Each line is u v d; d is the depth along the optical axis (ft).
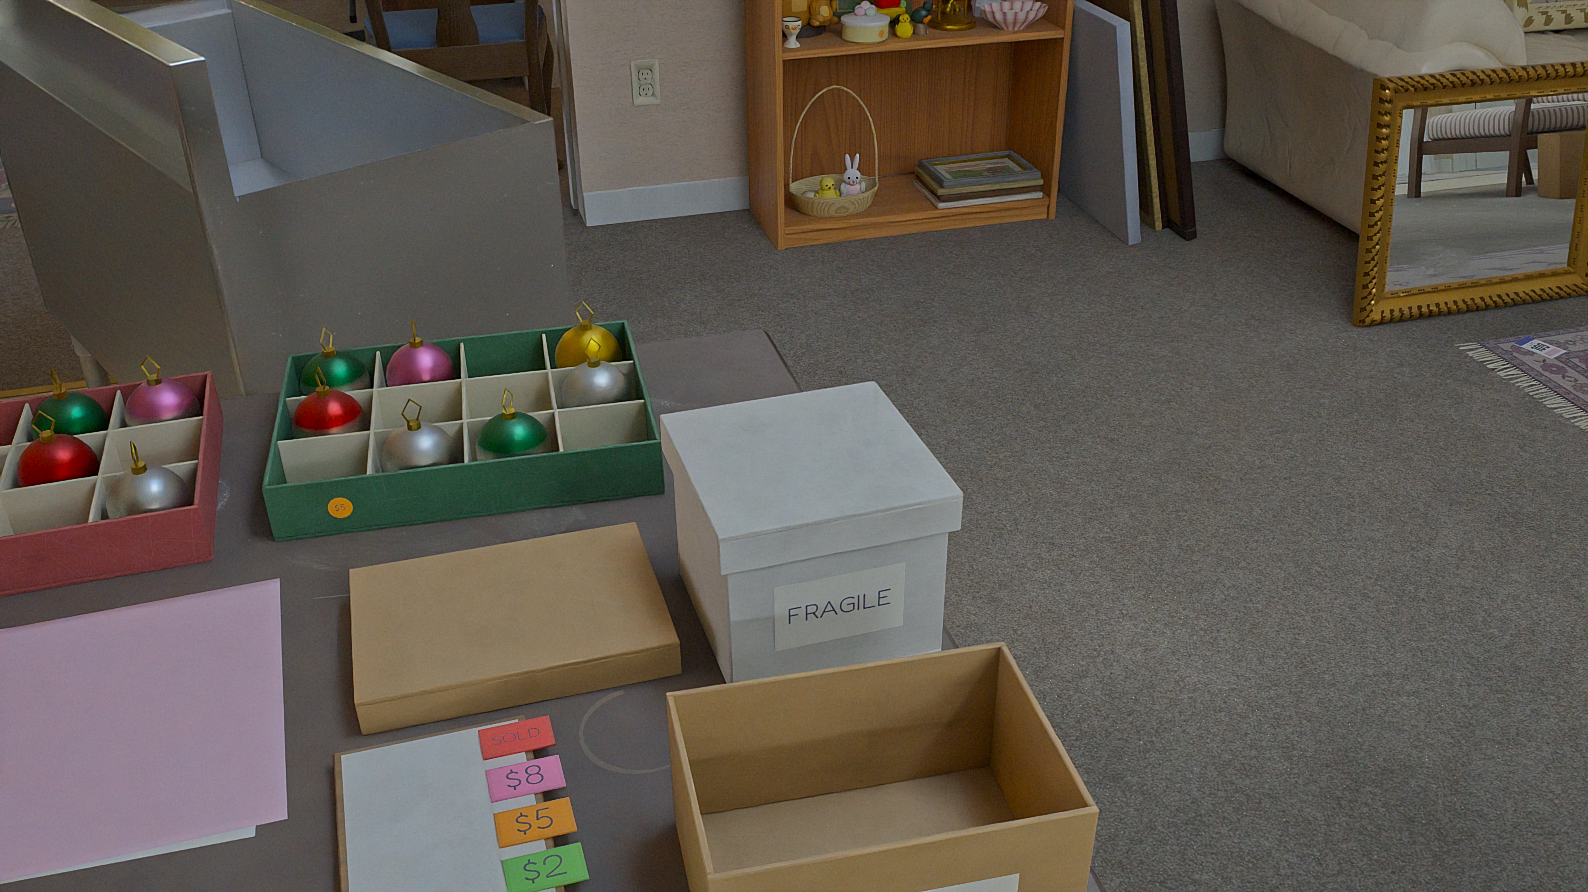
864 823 2.678
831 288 10.633
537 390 4.052
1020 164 11.838
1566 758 6.152
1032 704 2.503
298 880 2.578
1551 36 11.396
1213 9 12.395
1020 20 10.900
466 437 3.701
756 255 11.204
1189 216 11.261
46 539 3.312
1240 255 11.137
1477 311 10.204
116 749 2.882
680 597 3.332
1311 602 7.171
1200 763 6.163
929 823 2.676
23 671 3.102
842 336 9.912
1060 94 11.274
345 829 2.637
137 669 3.108
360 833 2.625
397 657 2.994
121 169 5.907
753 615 2.918
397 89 6.934
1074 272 10.862
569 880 2.517
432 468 3.540
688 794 2.317
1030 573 7.417
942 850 2.239
